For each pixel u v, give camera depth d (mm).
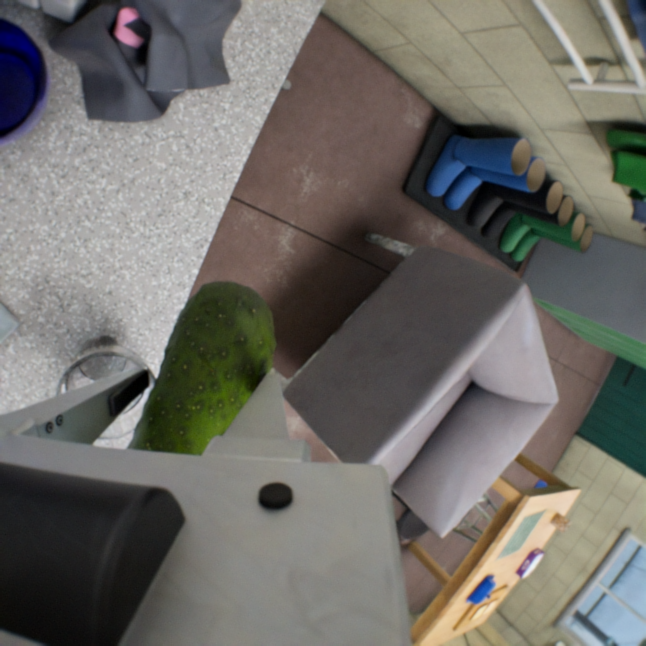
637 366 3424
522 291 1045
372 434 1026
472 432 1418
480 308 1072
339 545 59
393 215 1655
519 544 1853
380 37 1222
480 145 1470
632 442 3280
